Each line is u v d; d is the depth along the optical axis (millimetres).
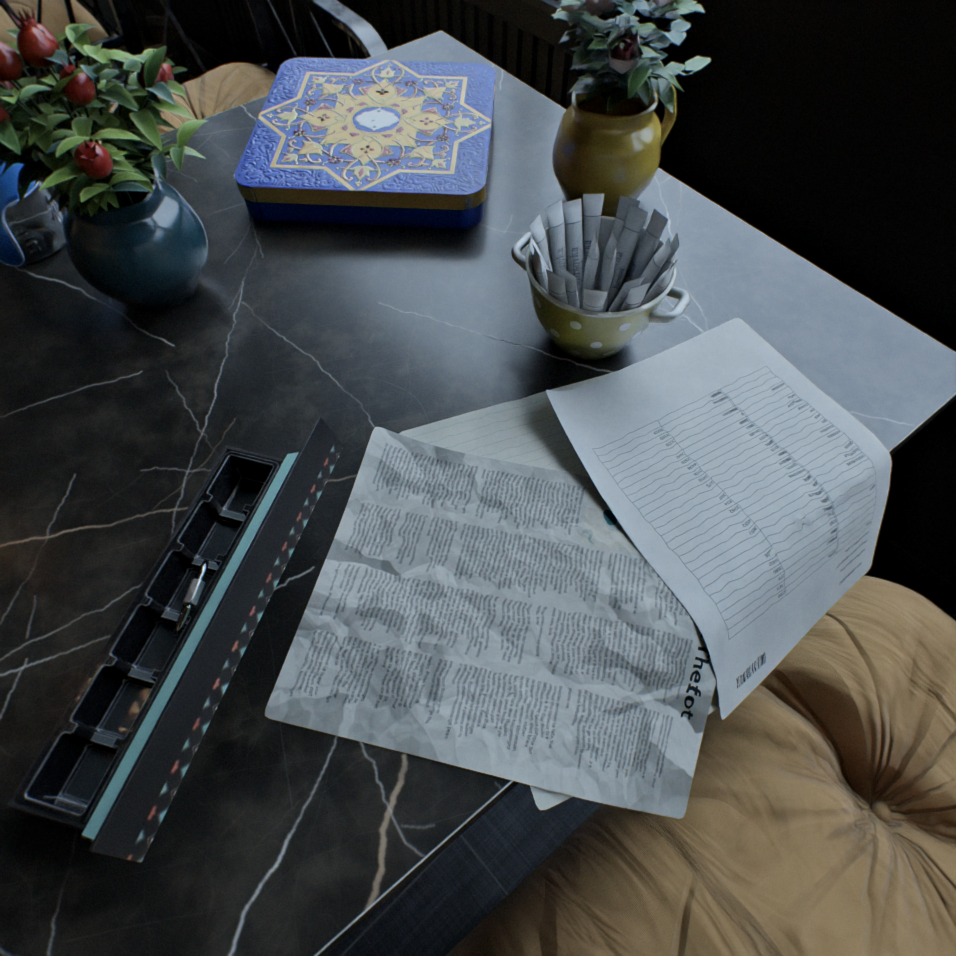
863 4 790
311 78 728
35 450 508
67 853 364
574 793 386
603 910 560
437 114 689
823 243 992
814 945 552
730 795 613
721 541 459
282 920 347
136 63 474
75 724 372
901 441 512
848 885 584
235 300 596
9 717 402
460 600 440
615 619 431
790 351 562
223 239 642
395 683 412
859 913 571
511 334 574
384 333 574
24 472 497
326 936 343
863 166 891
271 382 544
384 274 615
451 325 579
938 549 1158
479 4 1047
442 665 418
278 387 541
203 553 455
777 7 859
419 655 421
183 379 546
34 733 397
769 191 1009
